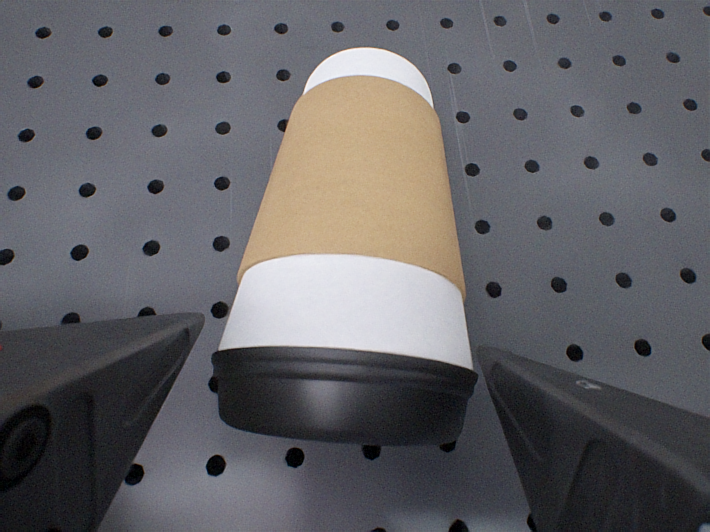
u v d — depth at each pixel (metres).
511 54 0.173
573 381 0.073
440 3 0.179
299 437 0.069
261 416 0.072
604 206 0.153
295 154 0.098
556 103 0.166
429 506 0.122
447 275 0.087
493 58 0.172
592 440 0.056
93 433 0.052
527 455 0.071
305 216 0.085
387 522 0.120
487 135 0.161
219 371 0.082
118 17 0.170
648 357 0.138
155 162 0.151
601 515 0.053
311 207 0.086
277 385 0.072
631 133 0.163
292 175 0.094
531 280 0.144
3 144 0.151
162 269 0.139
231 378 0.079
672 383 0.135
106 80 0.165
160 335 0.069
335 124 0.097
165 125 0.156
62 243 0.141
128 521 0.118
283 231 0.085
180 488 0.121
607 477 0.053
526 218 0.151
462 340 0.086
